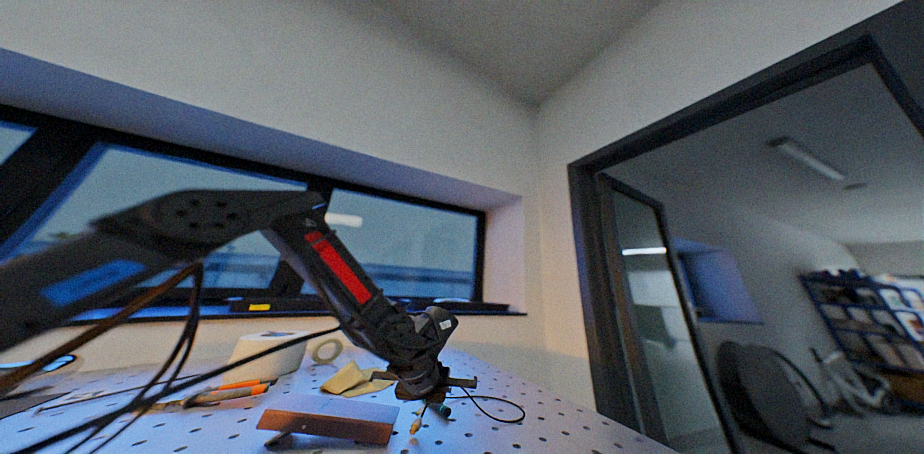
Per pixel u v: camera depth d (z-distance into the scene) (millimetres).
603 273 1437
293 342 263
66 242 186
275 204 253
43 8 1011
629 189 1877
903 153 2513
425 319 390
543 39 1758
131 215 201
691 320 1792
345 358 844
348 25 1580
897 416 2978
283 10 1414
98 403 557
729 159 2599
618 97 1566
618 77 1610
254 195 243
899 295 3838
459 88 1875
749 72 1094
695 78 1247
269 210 249
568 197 1676
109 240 194
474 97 1922
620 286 1423
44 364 207
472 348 1309
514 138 1998
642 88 1453
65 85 1064
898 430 2610
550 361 1490
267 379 587
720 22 1244
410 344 338
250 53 1264
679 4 1434
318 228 293
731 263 3187
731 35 1190
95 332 220
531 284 1621
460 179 1618
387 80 1590
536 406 548
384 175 1611
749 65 1102
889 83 886
